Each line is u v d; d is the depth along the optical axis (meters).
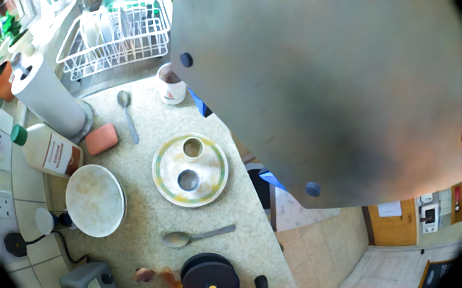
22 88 0.103
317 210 0.619
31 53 0.186
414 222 0.708
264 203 0.971
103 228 0.223
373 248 1.195
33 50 0.191
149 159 0.357
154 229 0.294
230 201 0.370
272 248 0.340
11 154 0.113
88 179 0.258
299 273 1.048
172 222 0.313
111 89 0.395
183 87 0.384
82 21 0.250
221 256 0.297
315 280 1.026
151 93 0.428
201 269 0.240
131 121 0.373
